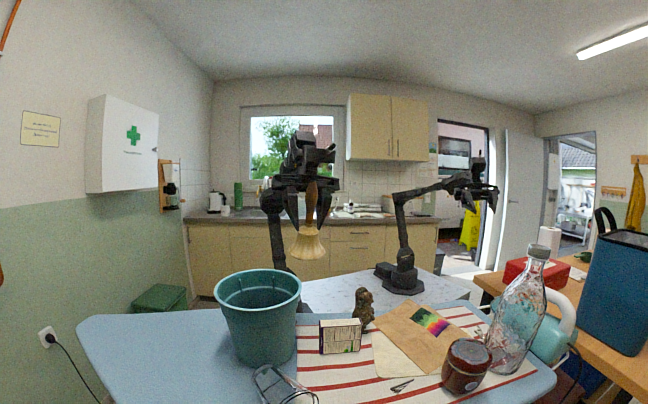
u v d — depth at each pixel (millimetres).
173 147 1571
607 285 242
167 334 391
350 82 2232
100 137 718
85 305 681
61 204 601
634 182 880
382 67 1950
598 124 1283
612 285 228
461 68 1698
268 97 2225
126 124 872
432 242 1902
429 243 1902
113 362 261
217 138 2261
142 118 993
